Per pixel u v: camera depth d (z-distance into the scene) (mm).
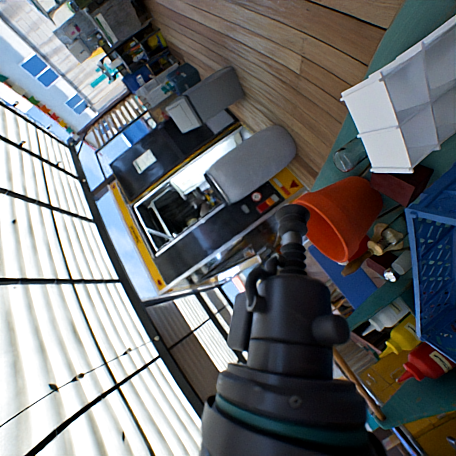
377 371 1659
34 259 1582
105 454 1051
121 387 1504
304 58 1002
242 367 68
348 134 335
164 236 3358
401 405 367
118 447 1138
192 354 2868
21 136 2459
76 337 1471
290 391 51
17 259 1420
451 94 162
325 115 1207
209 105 1873
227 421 50
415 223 190
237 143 2965
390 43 180
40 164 2505
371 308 435
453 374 357
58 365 1206
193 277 2602
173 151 2651
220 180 1765
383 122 161
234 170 1739
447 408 323
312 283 82
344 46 756
